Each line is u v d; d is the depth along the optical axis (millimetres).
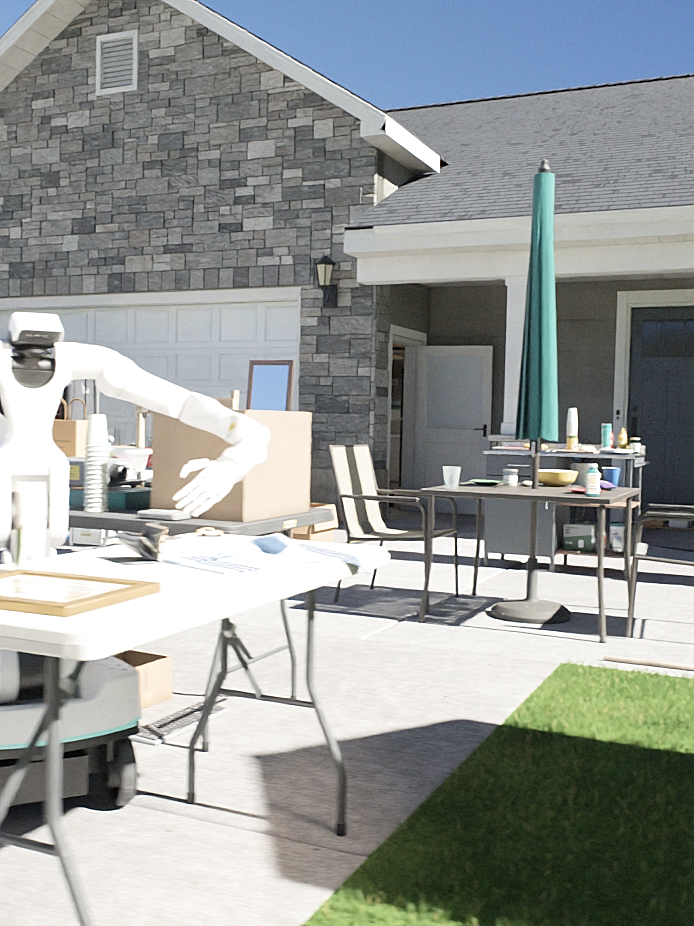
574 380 11309
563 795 2818
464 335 11837
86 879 2252
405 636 4901
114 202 11757
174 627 1672
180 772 2947
